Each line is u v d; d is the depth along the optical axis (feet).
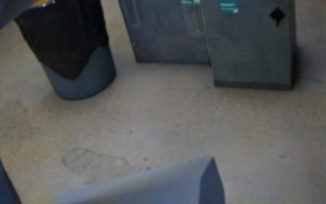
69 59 6.821
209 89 6.828
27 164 6.296
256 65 6.108
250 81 6.373
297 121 5.634
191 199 0.254
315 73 6.474
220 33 5.962
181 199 0.260
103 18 7.141
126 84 7.607
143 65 8.057
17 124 7.377
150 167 5.605
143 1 7.069
